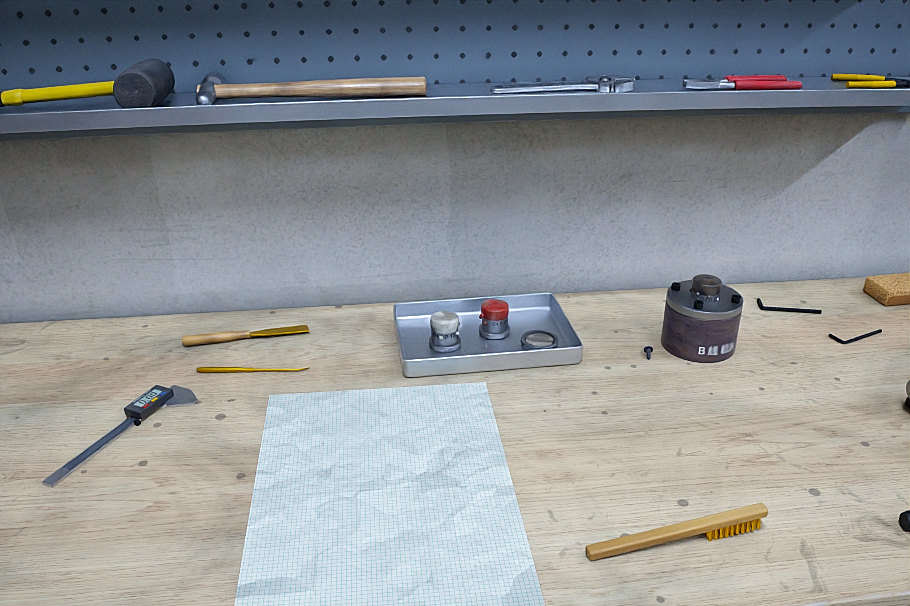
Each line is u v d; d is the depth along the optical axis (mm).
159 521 866
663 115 1233
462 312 1291
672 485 918
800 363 1157
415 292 1340
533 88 1114
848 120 1288
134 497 901
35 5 1062
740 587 779
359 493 908
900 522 849
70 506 886
